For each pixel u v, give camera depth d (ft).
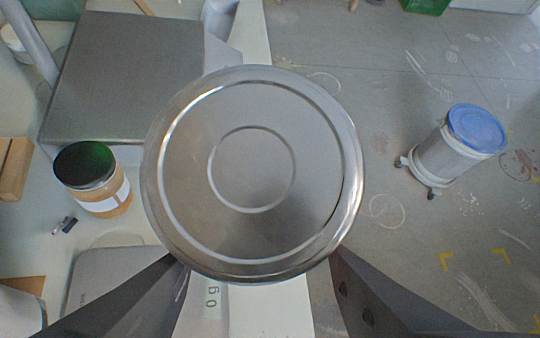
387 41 8.259
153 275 0.299
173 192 0.304
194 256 0.291
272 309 1.531
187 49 1.886
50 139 1.411
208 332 1.377
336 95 6.779
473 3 9.927
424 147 5.473
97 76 1.648
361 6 8.950
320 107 0.315
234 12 2.655
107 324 0.226
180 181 0.306
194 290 1.456
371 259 4.932
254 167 0.310
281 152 0.313
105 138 1.464
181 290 0.347
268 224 0.299
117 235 1.576
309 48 7.467
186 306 1.415
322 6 8.556
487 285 5.077
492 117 5.041
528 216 6.010
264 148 0.313
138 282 0.286
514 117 7.570
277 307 1.540
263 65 0.327
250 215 0.300
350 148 0.308
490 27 9.765
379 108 6.822
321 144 0.312
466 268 5.167
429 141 5.343
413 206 5.622
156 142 0.310
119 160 1.664
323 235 0.294
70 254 1.490
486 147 4.670
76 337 0.212
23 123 1.801
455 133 4.696
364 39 8.105
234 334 1.444
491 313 4.839
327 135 0.314
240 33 2.606
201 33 1.987
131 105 1.591
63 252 1.488
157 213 0.298
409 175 5.985
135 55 1.779
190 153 0.311
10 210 1.542
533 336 0.177
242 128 0.316
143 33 1.886
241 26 2.658
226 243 0.296
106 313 0.239
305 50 7.398
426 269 5.021
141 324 0.264
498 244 5.538
